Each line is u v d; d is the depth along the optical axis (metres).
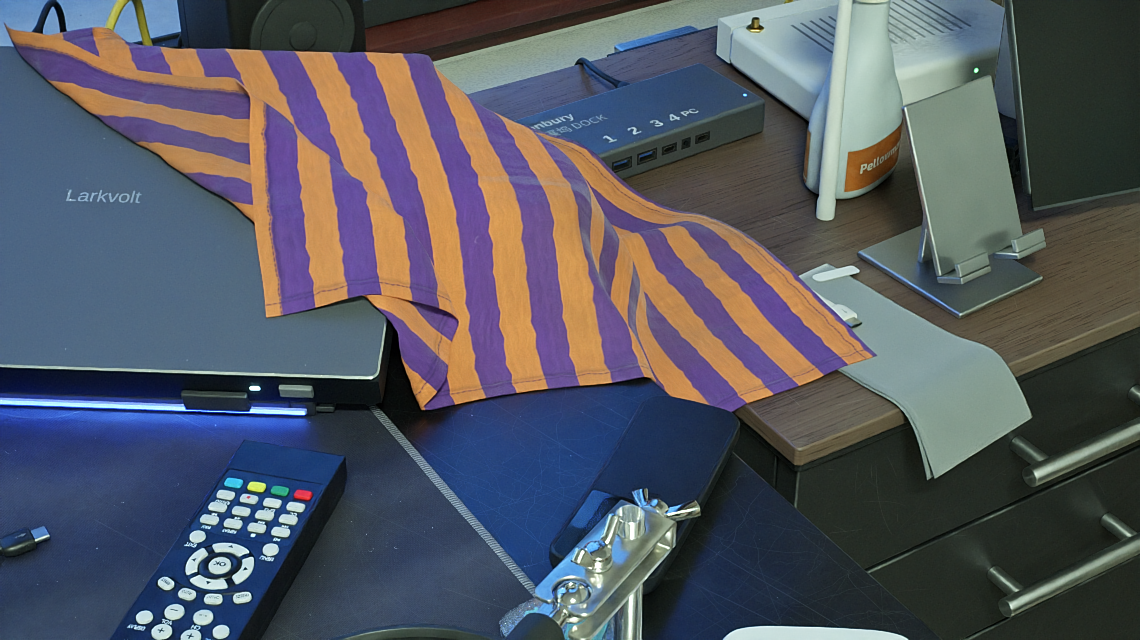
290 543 0.753
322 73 0.959
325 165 0.906
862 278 1.048
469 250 0.907
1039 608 1.140
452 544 0.785
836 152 1.078
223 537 0.756
